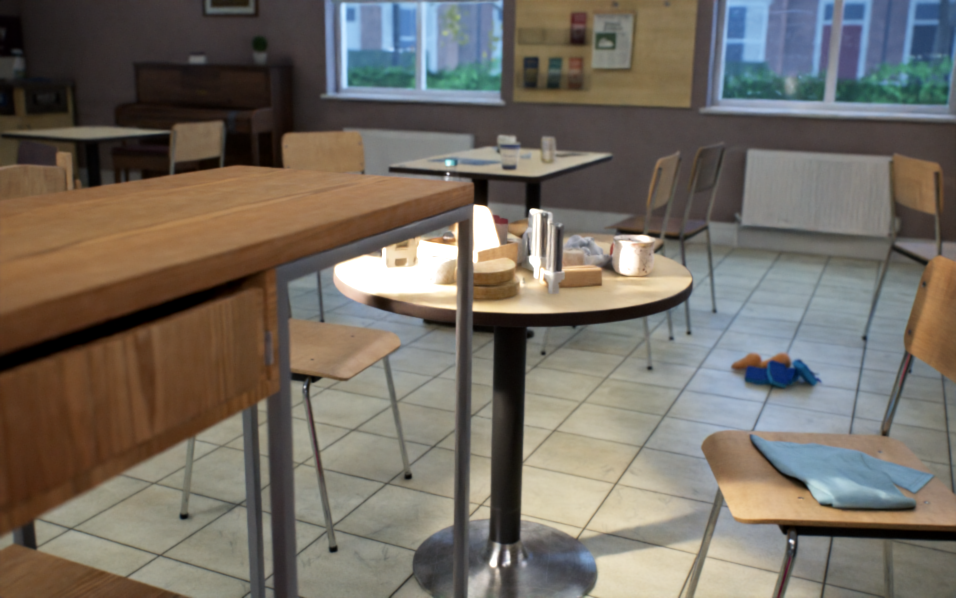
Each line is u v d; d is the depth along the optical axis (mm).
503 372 2131
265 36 7564
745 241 6279
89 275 885
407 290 1874
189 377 971
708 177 4285
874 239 5940
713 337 4208
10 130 7962
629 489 2698
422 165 4070
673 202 6448
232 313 1025
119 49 8232
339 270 2040
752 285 5209
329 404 3319
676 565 2294
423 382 3561
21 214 1210
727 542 2408
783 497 1658
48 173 2725
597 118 6550
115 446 885
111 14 8187
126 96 8311
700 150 4083
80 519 2472
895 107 5872
